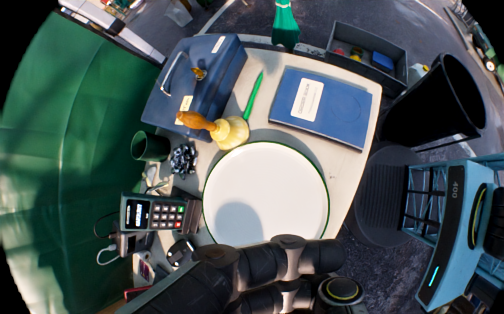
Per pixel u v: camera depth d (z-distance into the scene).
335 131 0.292
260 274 0.068
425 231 0.414
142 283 0.442
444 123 0.340
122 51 0.273
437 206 0.401
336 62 0.858
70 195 0.261
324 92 0.296
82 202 0.315
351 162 0.297
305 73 0.305
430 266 0.202
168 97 0.294
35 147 0.111
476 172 0.122
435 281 0.163
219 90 0.308
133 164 0.509
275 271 0.072
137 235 0.337
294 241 0.086
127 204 0.232
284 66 0.329
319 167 0.312
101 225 0.401
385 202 0.645
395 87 0.748
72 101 0.195
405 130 0.626
